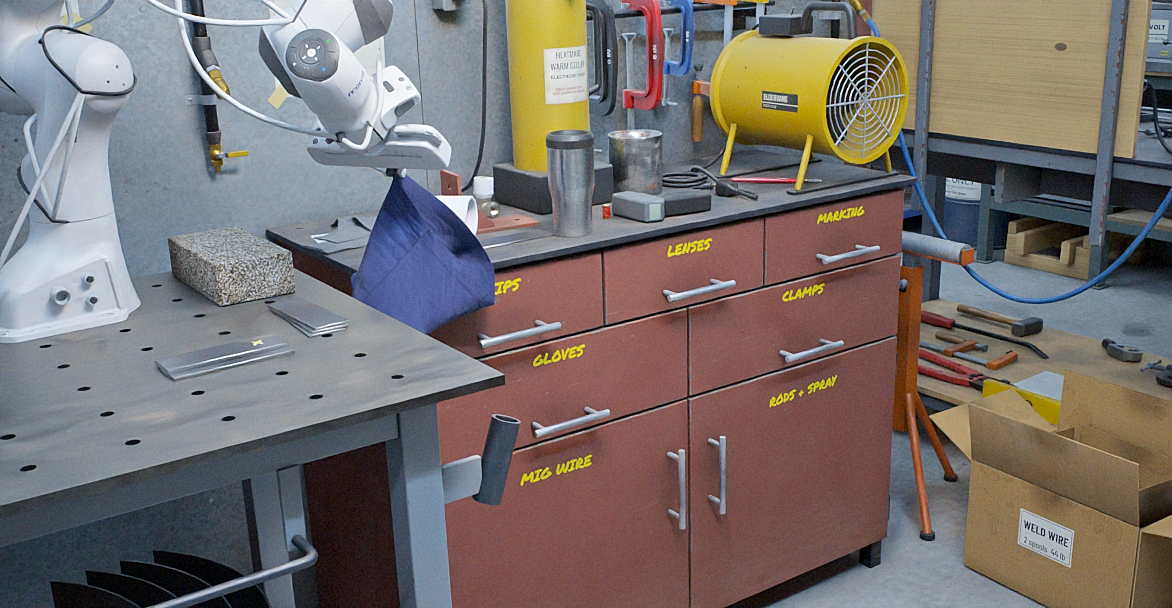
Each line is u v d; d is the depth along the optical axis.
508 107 2.430
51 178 1.609
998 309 4.539
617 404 2.145
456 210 1.910
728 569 2.418
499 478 1.524
